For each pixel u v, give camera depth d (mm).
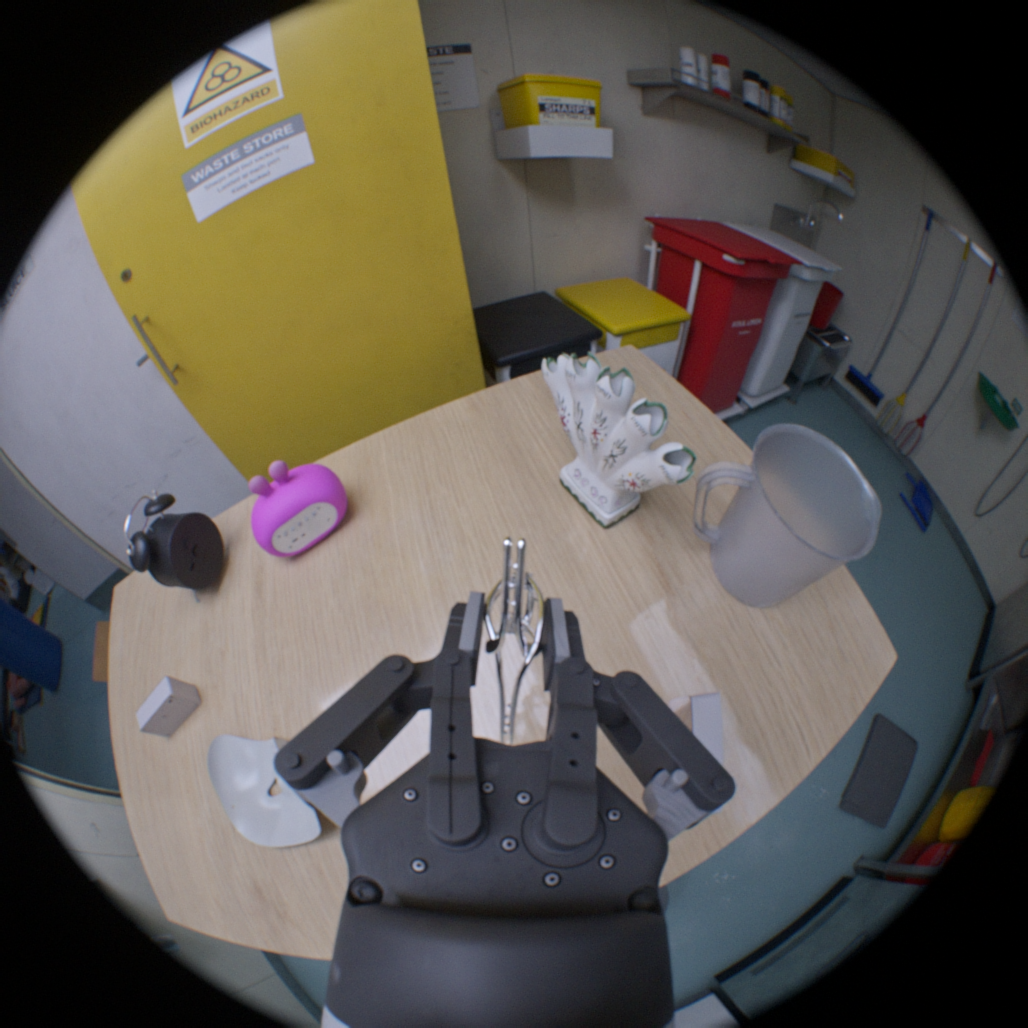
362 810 65
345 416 691
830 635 320
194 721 322
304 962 385
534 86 393
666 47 314
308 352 546
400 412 750
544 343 867
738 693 311
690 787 76
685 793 77
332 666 370
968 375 613
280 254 385
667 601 379
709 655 339
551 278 1081
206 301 368
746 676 319
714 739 242
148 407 636
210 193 234
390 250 470
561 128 500
